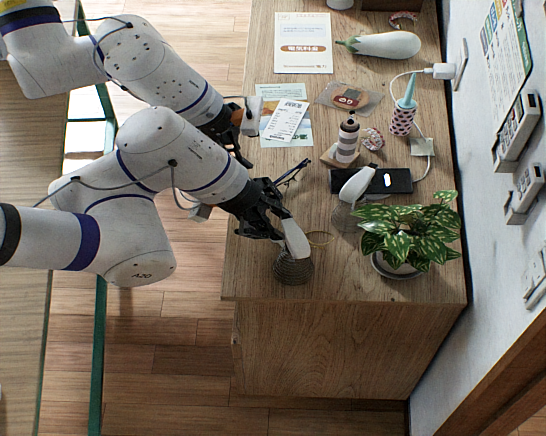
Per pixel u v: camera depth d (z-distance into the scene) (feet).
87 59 4.444
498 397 4.578
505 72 4.389
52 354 7.641
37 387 4.907
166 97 4.325
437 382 5.948
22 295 5.291
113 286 8.096
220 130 4.679
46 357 7.622
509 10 4.381
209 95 4.474
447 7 6.295
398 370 6.236
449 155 5.573
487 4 4.955
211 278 8.158
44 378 7.493
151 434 7.174
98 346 7.237
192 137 3.857
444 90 5.958
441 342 5.589
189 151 3.851
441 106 5.855
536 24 3.911
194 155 3.877
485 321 4.617
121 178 3.929
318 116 5.789
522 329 3.892
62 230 3.484
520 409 4.678
